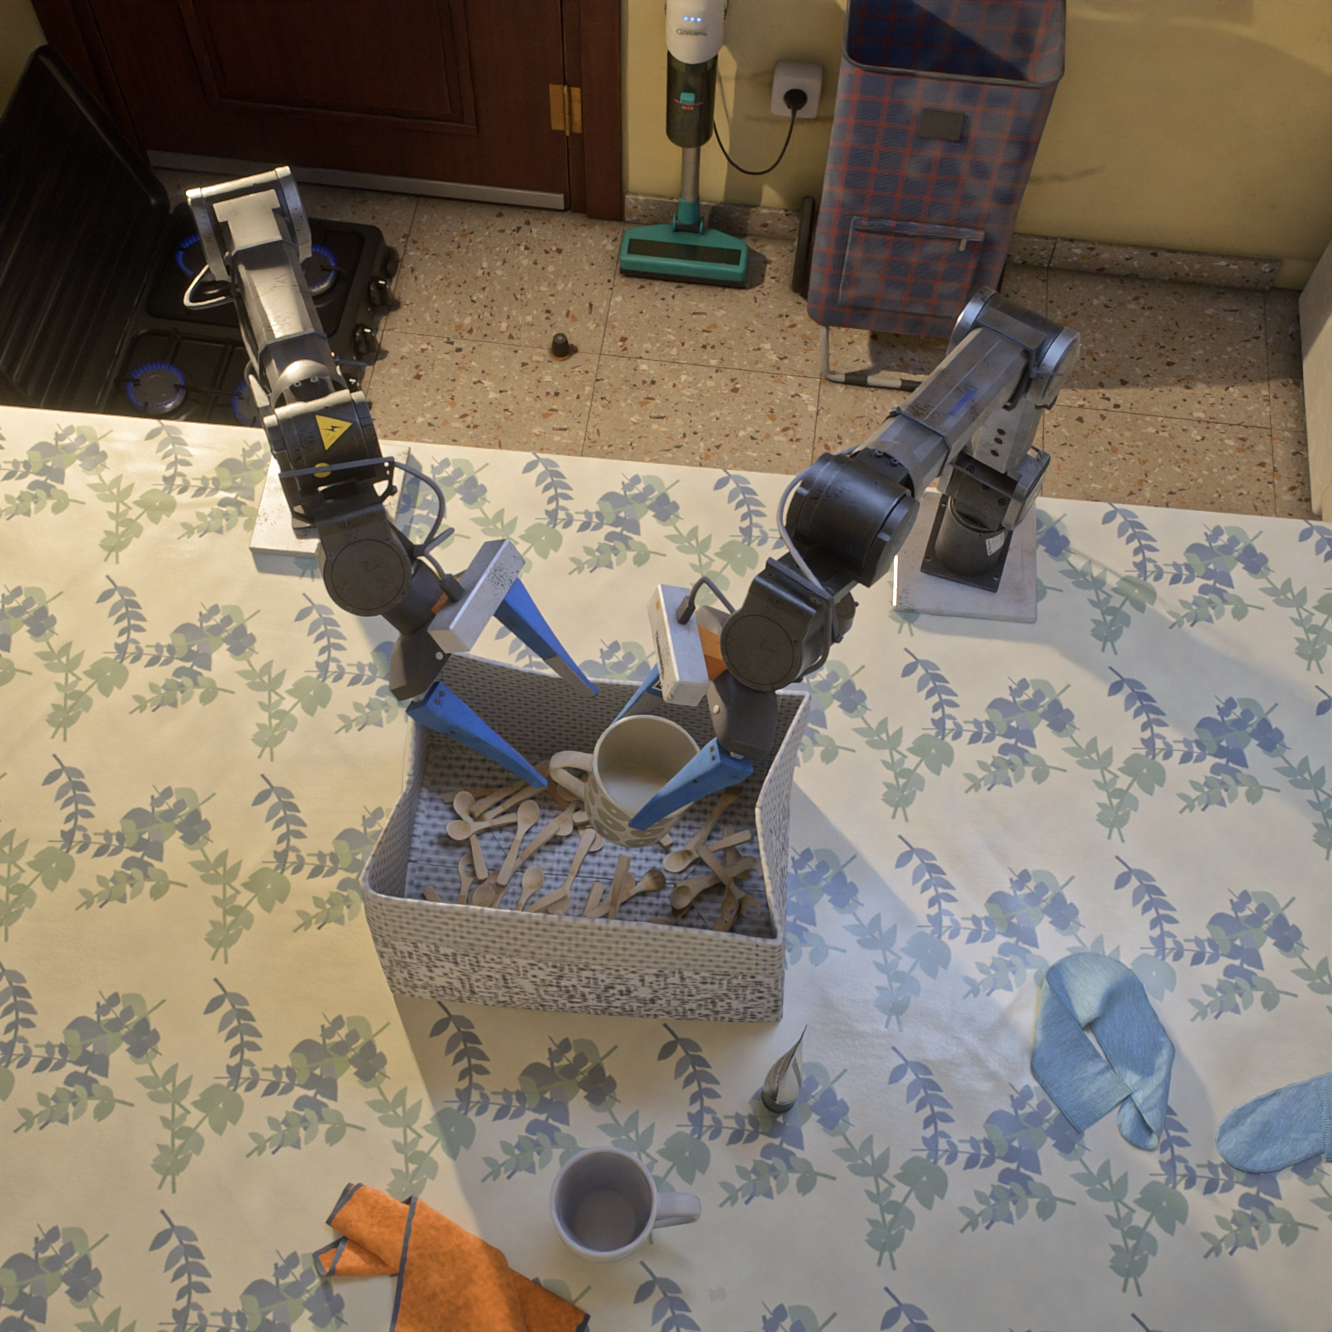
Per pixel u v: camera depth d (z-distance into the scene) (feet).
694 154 9.106
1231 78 8.458
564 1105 4.496
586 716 4.704
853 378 9.338
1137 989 4.646
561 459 5.498
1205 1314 4.257
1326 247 9.409
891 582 5.283
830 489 3.375
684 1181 4.404
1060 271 9.792
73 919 4.735
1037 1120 4.487
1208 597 5.265
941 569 5.248
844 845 4.858
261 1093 4.506
